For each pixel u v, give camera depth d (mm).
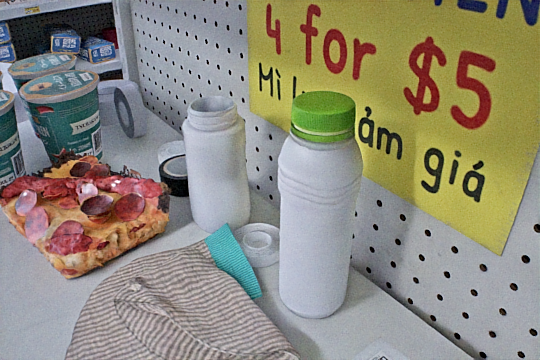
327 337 330
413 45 289
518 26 227
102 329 326
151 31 638
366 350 318
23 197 429
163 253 402
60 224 390
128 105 564
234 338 302
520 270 279
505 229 278
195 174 406
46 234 390
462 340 342
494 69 248
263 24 414
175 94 639
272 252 394
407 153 326
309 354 317
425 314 368
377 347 320
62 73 528
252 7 418
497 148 264
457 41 262
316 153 268
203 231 437
